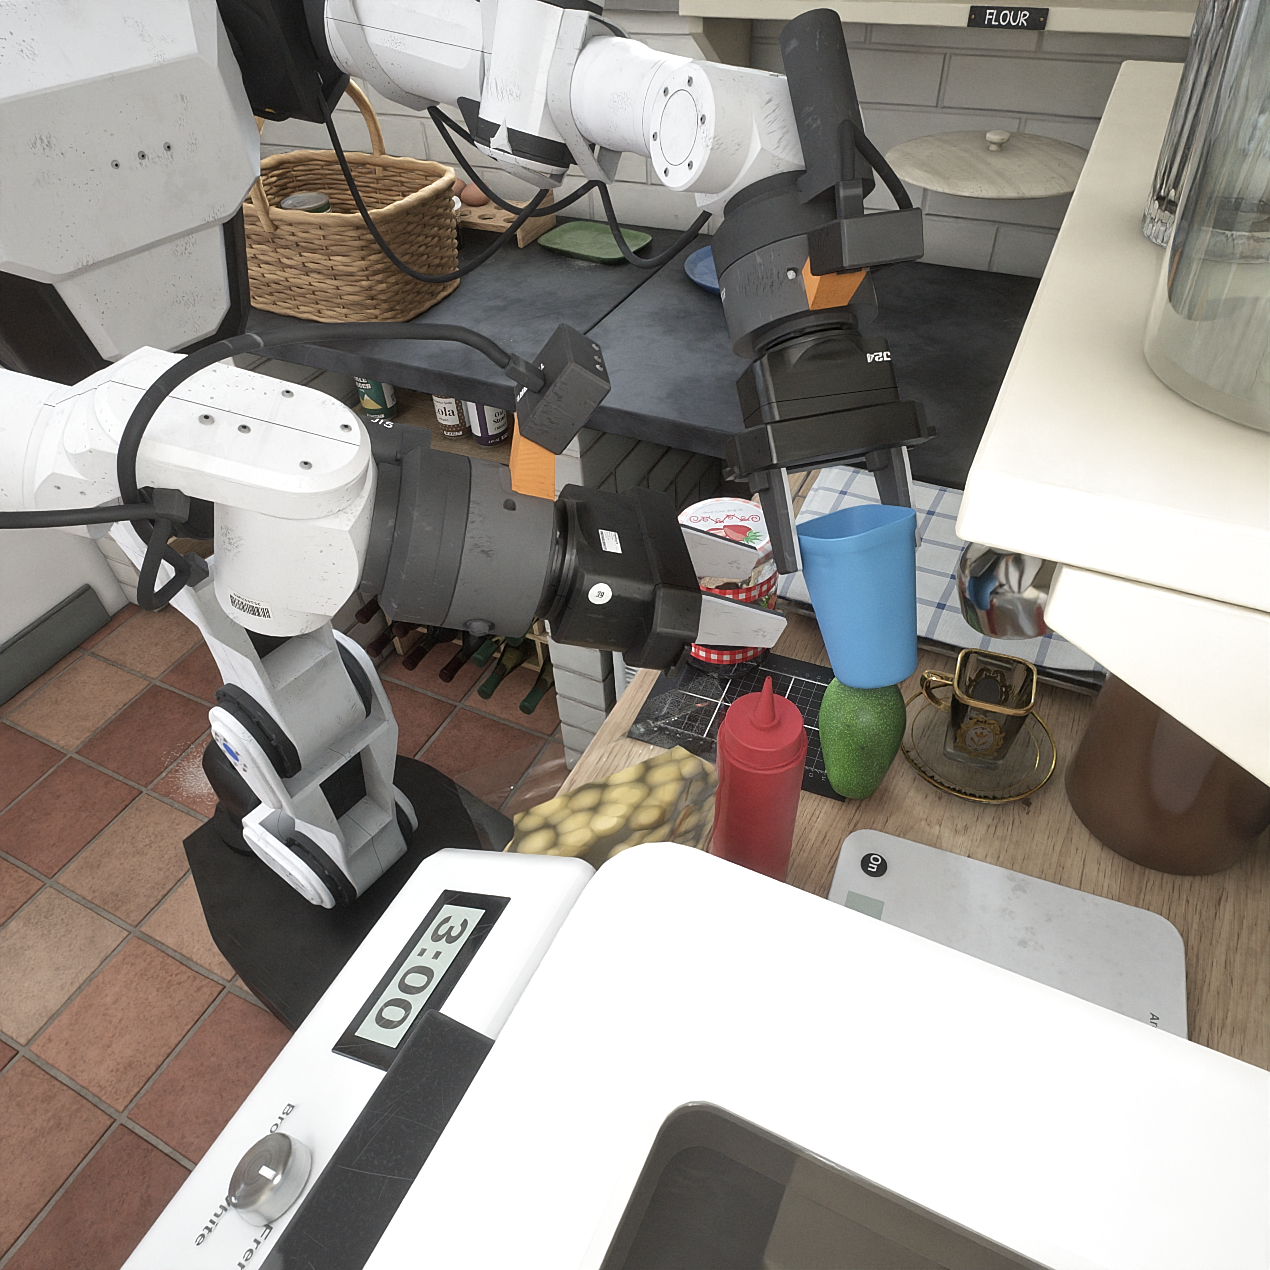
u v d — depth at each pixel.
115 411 0.355
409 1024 0.299
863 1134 0.229
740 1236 0.399
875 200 1.391
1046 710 0.729
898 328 1.248
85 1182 1.309
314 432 0.387
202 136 0.669
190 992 1.518
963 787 0.665
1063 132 1.224
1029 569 0.499
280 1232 0.256
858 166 0.471
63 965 1.564
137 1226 1.264
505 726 1.927
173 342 0.744
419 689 2.022
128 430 0.345
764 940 0.269
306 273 1.291
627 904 0.280
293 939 1.399
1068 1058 0.240
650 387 1.155
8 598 1.999
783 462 0.501
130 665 2.119
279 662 1.056
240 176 0.709
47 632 2.091
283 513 0.380
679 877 0.286
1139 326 0.294
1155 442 0.243
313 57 0.784
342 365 1.293
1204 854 0.592
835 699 0.655
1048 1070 0.238
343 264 1.255
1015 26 0.996
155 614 2.251
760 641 0.491
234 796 1.427
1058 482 0.231
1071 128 1.217
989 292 1.322
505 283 1.427
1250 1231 0.209
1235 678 0.241
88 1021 1.488
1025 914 0.581
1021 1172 0.221
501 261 1.497
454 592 0.420
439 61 0.697
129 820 1.787
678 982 0.261
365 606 1.838
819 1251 0.362
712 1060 0.244
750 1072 0.242
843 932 0.270
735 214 0.504
